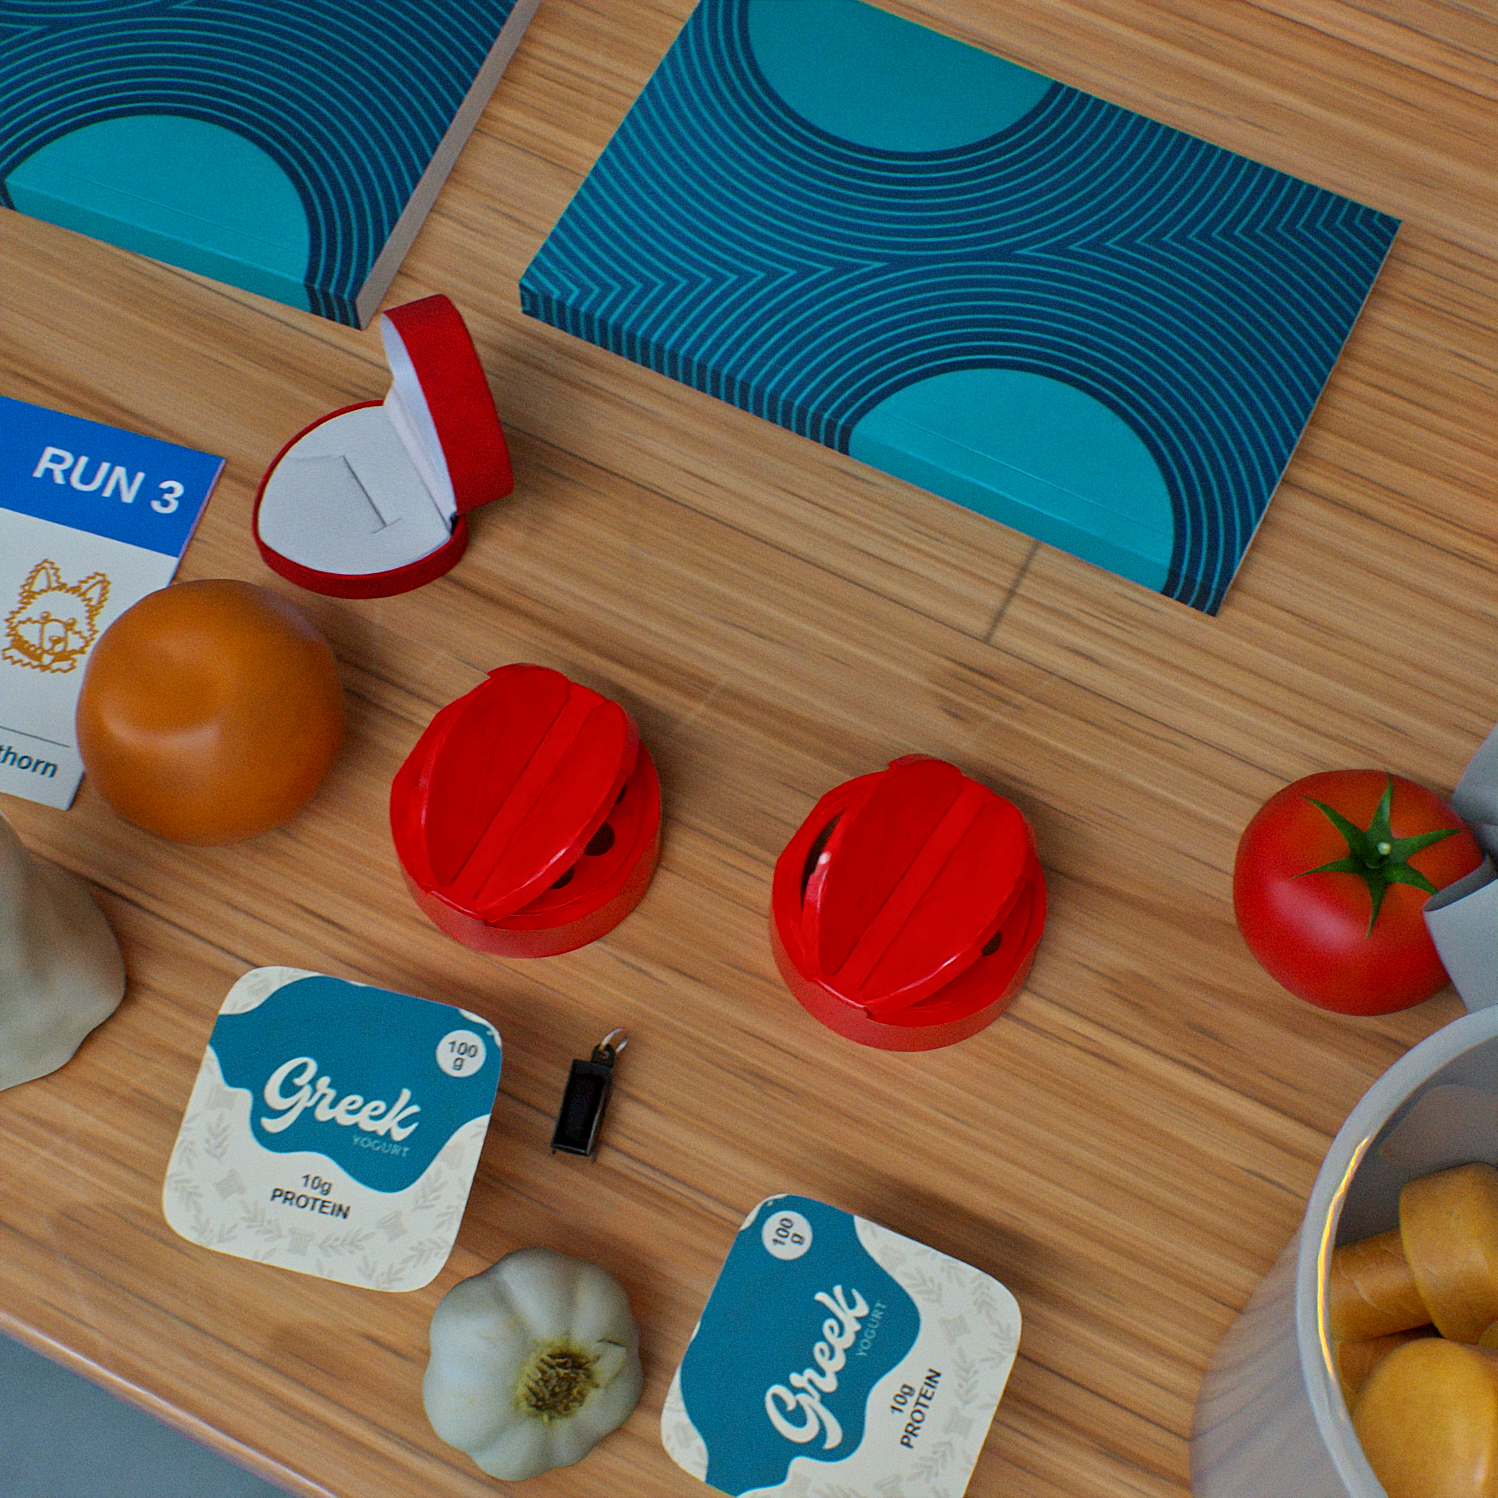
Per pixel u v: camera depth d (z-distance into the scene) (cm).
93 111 68.2
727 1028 59.5
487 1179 57.9
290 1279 56.9
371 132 68.0
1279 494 65.7
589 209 67.1
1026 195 67.5
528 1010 59.6
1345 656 63.8
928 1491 50.3
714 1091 58.8
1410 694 63.3
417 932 60.3
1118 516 63.5
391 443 64.3
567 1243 57.3
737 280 66.3
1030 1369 56.3
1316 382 65.3
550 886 60.9
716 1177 58.0
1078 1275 57.2
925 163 67.9
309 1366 56.1
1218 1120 58.8
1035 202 67.4
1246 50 71.6
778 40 69.5
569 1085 57.6
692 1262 57.2
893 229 67.0
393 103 68.4
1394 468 66.0
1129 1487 55.3
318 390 66.5
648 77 70.8
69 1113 58.4
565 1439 53.5
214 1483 141.8
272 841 61.2
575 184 69.3
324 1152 52.9
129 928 60.3
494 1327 52.5
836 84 68.9
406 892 60.7
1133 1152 58.4
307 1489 55.1
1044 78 69.1
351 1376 56.0
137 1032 59.2
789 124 68.4
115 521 64.6
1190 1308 57.0
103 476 65.1
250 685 57.2
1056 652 63.7
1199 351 65.6
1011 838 57.6
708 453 65.9
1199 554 63.1
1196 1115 58.8
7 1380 143.9
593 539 64.8
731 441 66.0
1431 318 68.0
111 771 57.5
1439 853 56.8
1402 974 56.2
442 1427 52.9
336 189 67.3
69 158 67.5
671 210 67.1
